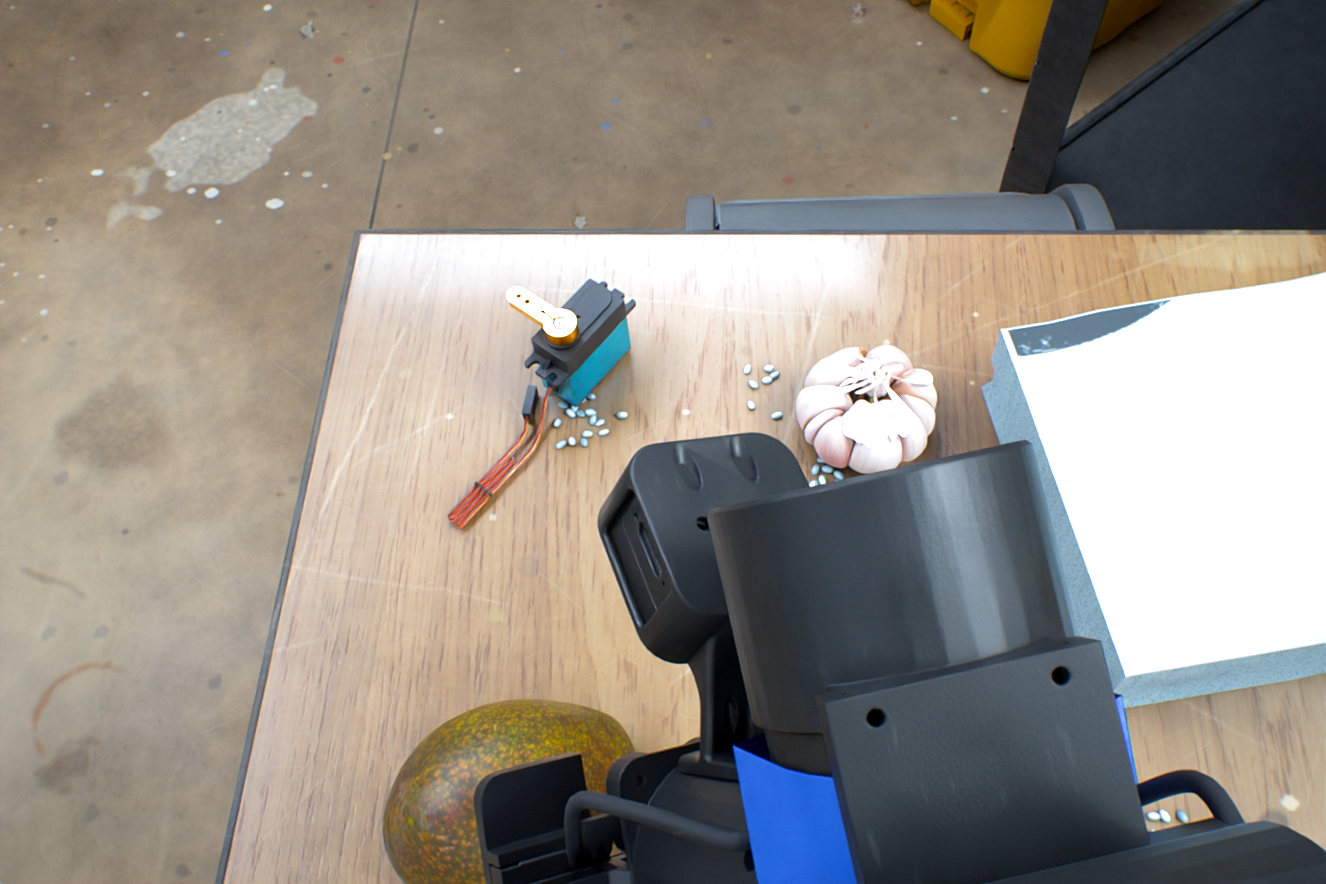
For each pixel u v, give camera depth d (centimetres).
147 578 134.5
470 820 38.6
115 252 157.2
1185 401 46.9
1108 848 18.7
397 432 54.6
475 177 158.7
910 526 19.8
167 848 120.1
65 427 144.8
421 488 53.2
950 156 154.4
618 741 43.6
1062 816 18.8
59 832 121.7
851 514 19.9
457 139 162.1
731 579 21.9
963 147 154.9
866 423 49.5
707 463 28.7
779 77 163.0
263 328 149.6
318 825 46.5
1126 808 18.8
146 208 160.4
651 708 47.7
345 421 55.1
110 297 153.7
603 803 26.7
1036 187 124.5
